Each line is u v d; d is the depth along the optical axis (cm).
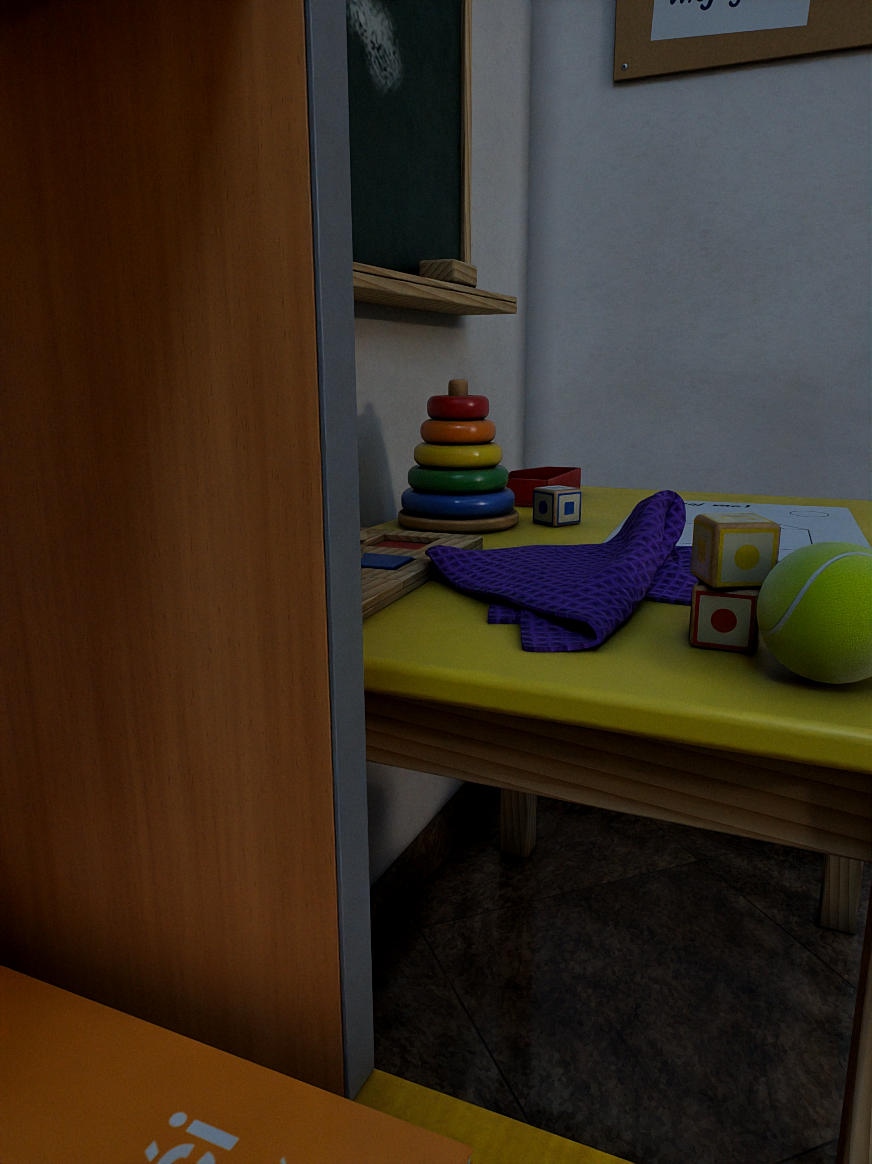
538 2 118.5
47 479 28.7
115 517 27.8
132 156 24.6
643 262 120.1
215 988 30.7
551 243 124.7
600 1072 81.0
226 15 22.4
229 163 23.3
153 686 28.8
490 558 59.4
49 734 31.5
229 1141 25.5
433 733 48.2
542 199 123.9
